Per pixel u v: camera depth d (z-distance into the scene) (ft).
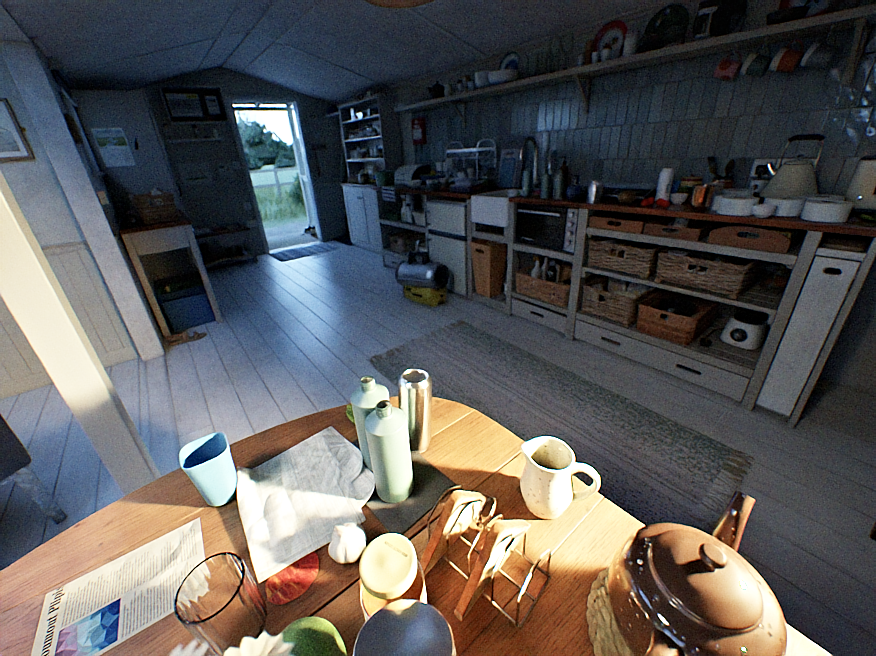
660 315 6.364
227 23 8.680
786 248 4.695
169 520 1.772
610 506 1.701
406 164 13.803
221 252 15.625
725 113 6.124
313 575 1.491
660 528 1.199
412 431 1.984
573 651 1.220
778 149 5.747
